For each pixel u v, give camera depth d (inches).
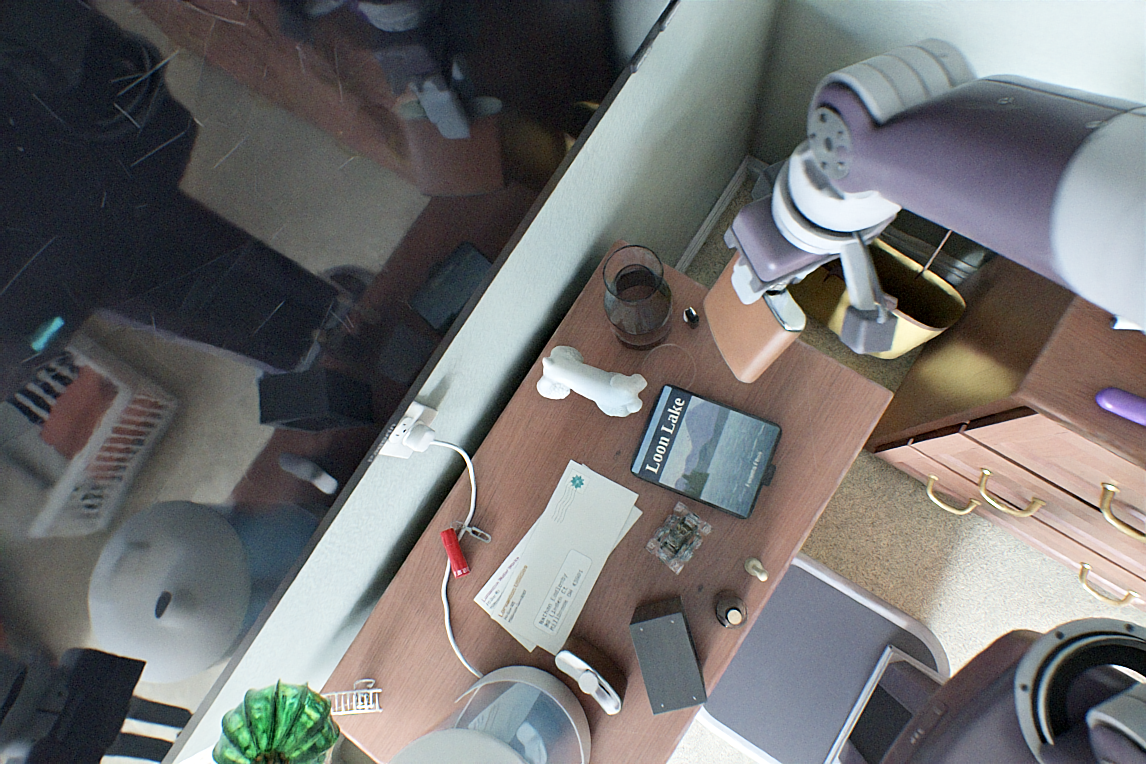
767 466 35.44
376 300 15.20
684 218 58.83
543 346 43.42
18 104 7.08
